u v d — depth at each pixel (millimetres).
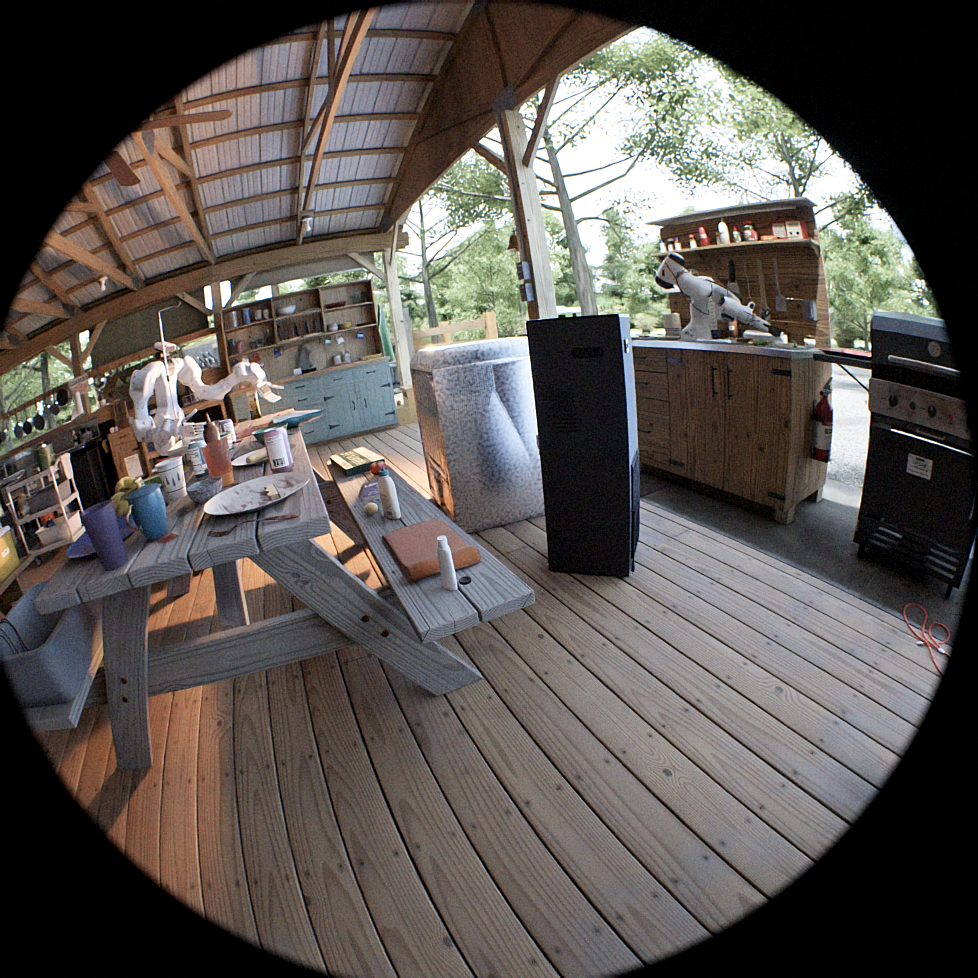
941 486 980
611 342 1468
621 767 950
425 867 743
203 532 793
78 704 685
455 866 743
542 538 2253
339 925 573
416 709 1268
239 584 1217
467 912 619
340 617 1113
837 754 723
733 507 2229
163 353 1981
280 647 1104
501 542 2275
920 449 1060
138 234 3382
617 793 876
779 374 1673
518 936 546
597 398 1570
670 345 2262
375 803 934
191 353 6734
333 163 3816
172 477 1046
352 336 5536
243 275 4840
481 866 737
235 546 731
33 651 579
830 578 1432
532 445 2339
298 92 2493
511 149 2282
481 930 570
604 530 1751
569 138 7355
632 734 1047
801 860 500
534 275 2601
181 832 750
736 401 1972
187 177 2983
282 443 1104
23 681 576
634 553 1819
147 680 943
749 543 1849
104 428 4505
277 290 13594
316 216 4752
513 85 2010
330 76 1671
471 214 12696
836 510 1941
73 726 623
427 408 2506
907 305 28375
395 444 4714
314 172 2733
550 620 1615
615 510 1700
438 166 3360
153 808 804
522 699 1258
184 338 4610
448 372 2102
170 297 4478
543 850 760
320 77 2377
